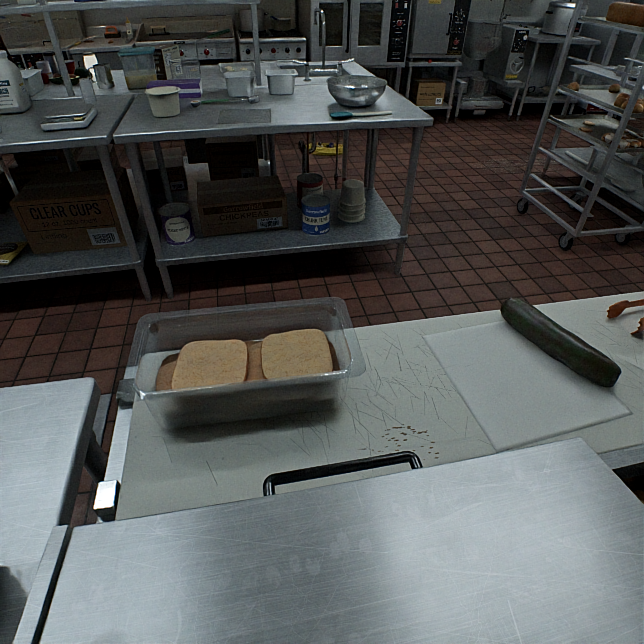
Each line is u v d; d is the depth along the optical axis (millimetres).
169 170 2789
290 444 595
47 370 1920
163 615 345
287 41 3928
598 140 2376
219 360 628
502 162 3991
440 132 4667
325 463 573
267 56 4003
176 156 2934
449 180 3629
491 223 3042
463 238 2870
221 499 532
